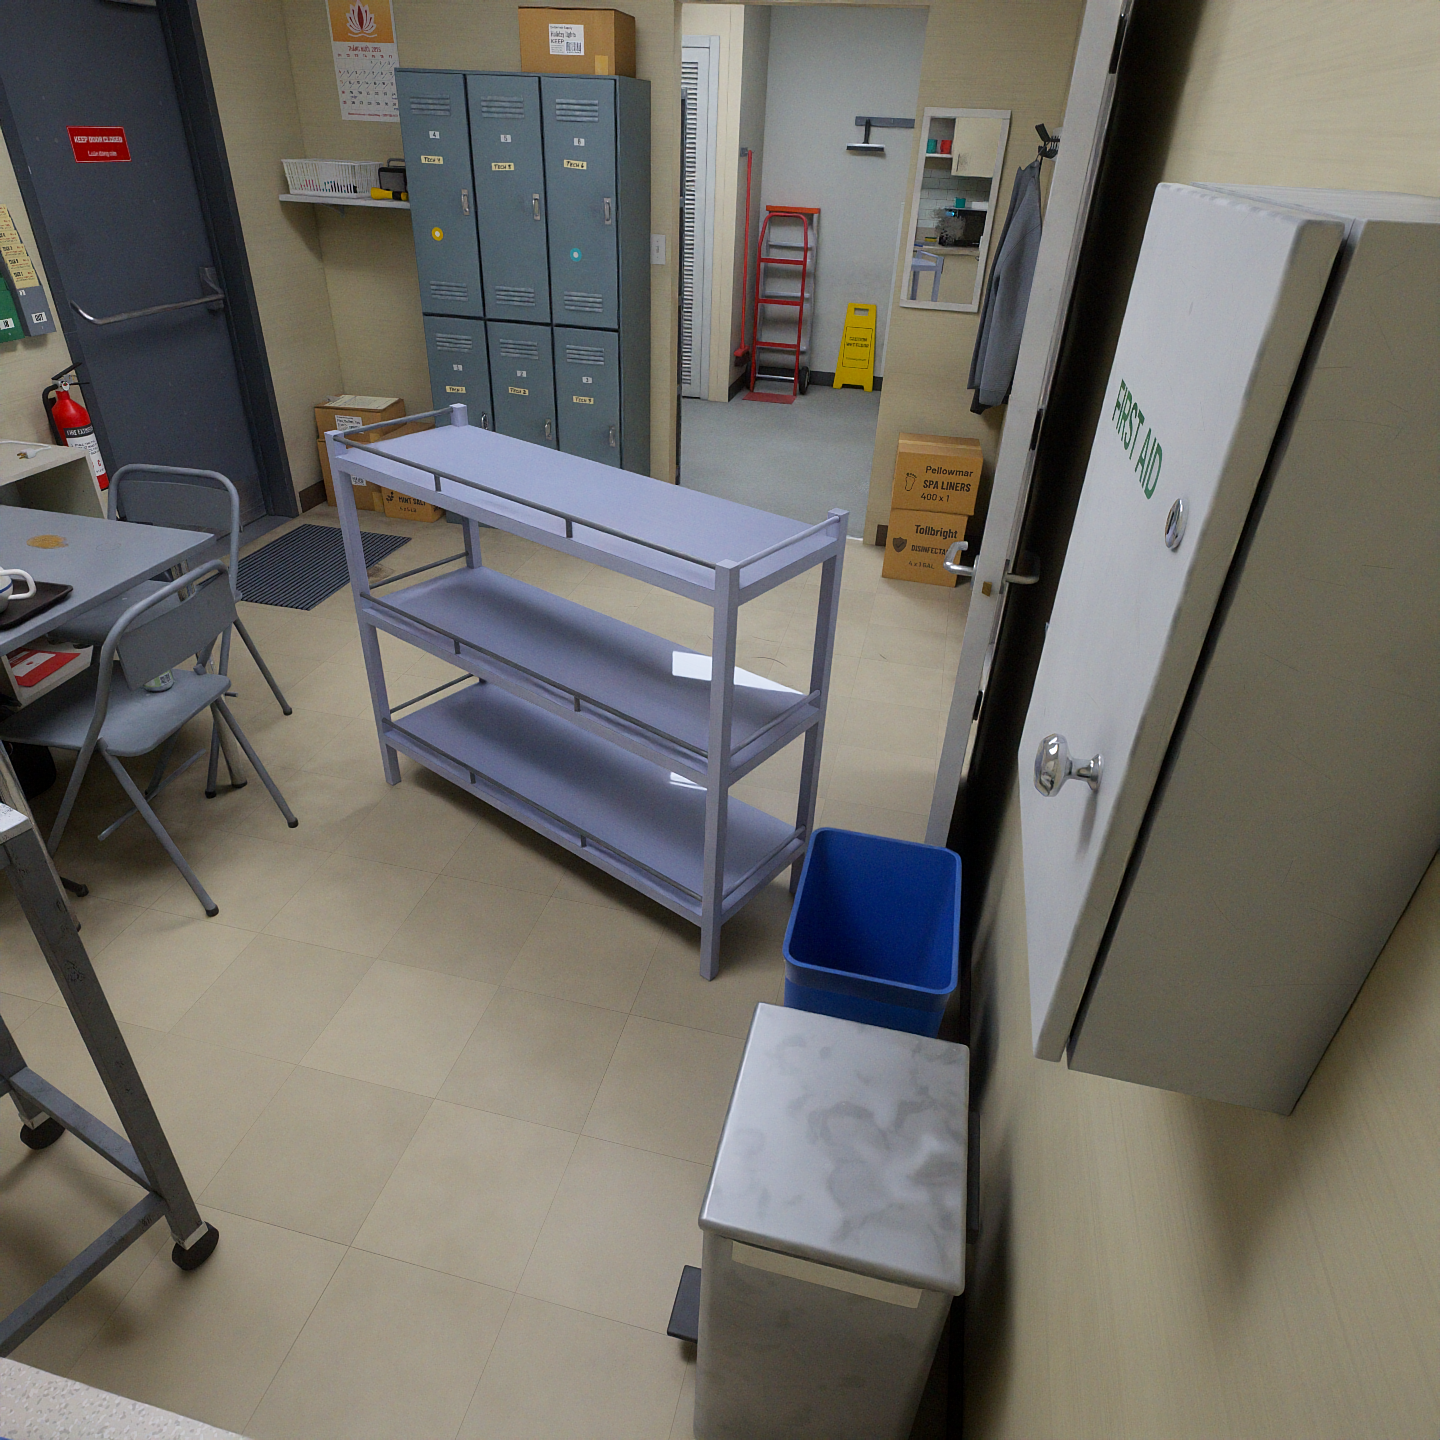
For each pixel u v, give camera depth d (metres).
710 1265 1.158
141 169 3.567
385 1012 2.075
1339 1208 0.471
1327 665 0.404
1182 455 0.438
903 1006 1.537
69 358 3.269
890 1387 1.196
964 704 1.775
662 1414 1.449
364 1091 1.906
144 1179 1.518
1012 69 3.507
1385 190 0.606
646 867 2.168
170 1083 1.904
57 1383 0.656
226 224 3.892
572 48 3.488
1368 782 0.426
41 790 2.667
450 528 4.513
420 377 4.653
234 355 4.168
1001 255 3.233
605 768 2.575
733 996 2.151
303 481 4.586
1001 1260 1.275
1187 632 0.412
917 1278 1.063
